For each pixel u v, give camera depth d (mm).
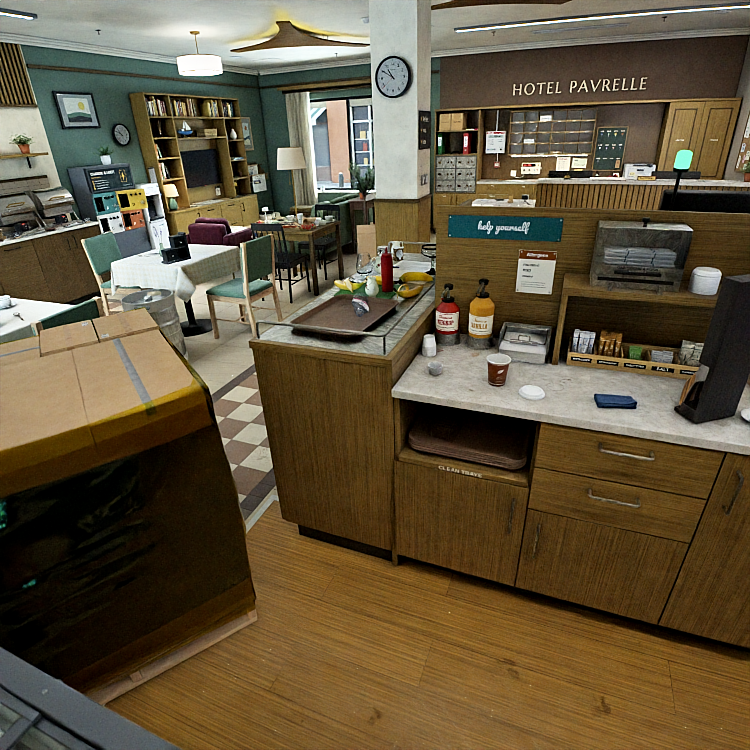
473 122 7901
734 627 1503
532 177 7936
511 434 1741
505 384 1586
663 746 1371
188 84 7383
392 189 4182
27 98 5208
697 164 6658
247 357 4031
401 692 1556
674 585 1518
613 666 1597
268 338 1766
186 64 5440
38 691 771
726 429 1301
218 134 8027
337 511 2004
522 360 1732
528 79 7342
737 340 1218
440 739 1425
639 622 1729
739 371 1274
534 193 7653
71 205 5915
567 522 1565
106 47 5934
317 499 2018
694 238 1529
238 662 1668
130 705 1541
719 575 1439
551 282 1763
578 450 1432
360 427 1745
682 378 1568
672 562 1482
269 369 1785
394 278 2421
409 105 3820
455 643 1703
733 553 1389
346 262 6889
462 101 7829
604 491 1461
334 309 2019
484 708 1499
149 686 1597
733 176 6199
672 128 6582
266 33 5808
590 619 1760
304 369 1721
